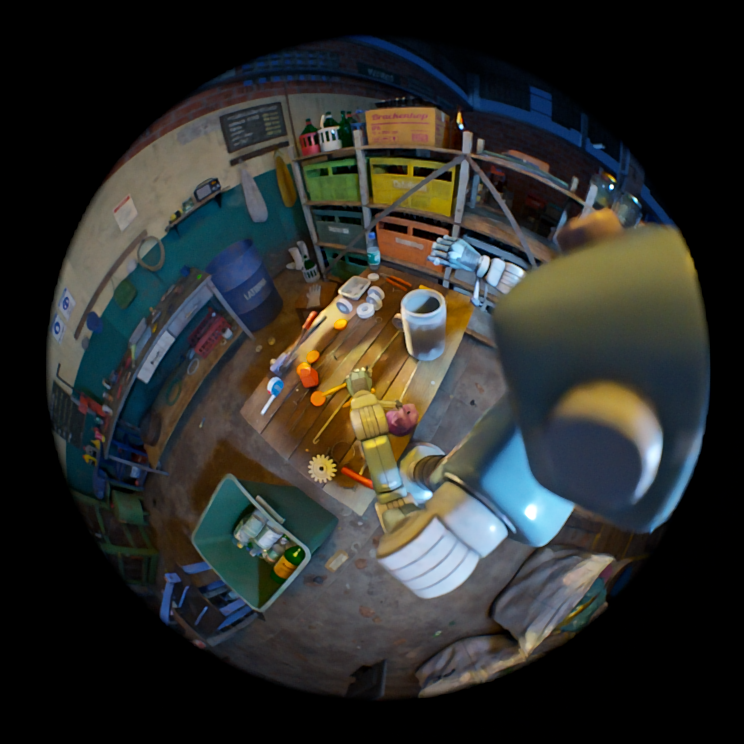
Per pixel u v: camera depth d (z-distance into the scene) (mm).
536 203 2773
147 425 1156
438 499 165
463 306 872
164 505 980
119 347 803
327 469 570
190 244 1161
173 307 977
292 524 643
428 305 679
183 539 839
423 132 547
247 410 696
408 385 696
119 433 856
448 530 141
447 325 823
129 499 649
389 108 473
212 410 1507
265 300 1727
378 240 1341
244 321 1764
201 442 1357
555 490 62
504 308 64
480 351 1626
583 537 678
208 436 1386
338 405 690
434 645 428
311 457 609
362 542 1016
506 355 68
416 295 635
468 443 189
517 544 862
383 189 966
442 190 816
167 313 973
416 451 1157
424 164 719
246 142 847
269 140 1027
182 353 1600
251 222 1632
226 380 1650
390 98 1373
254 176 1264
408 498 340
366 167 924
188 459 1269
